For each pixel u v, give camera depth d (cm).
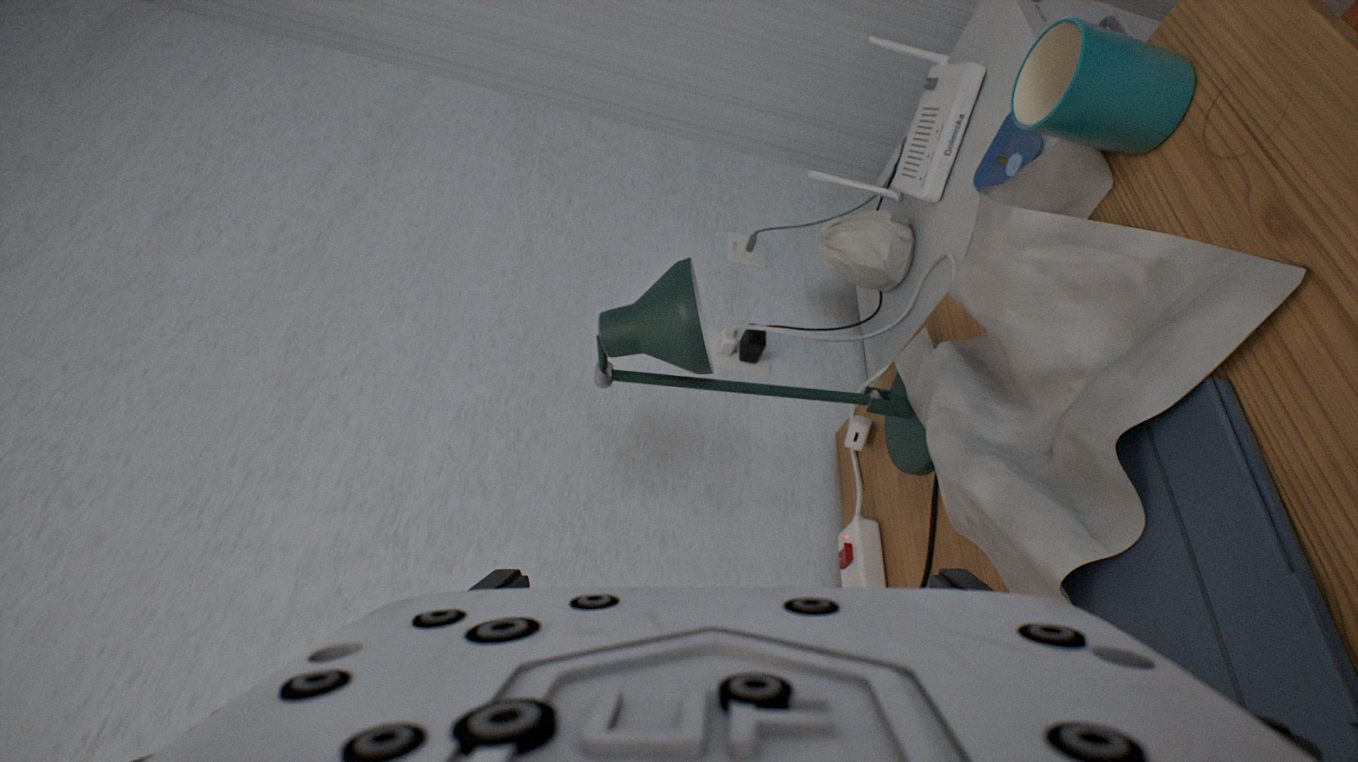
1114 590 47.9
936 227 104.5
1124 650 7.5
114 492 80.5
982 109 98.3
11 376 85.2
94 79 116.8
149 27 127.5
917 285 105.3
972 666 6.9
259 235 106.5
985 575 65.0
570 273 117.5
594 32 131.4
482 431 96.4
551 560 88.3
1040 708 6.0
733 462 103.5
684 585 90.7
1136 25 102.4
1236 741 5.7
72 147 107.5
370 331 101.4
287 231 108.2
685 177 140.3
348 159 120.4
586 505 93.8
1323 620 36.3
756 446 106.2
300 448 88.8
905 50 107.0
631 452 100.3
